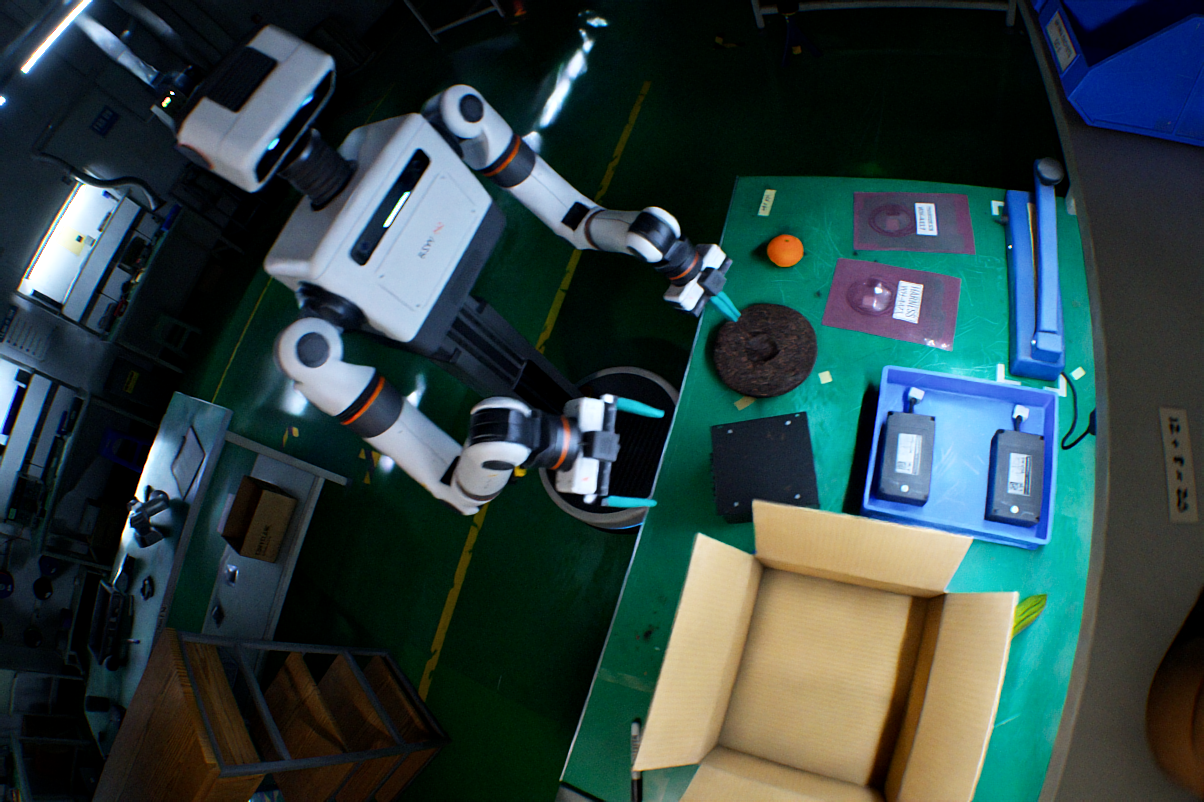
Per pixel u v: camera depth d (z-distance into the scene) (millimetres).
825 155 1946
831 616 725
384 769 1563
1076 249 707
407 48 4680
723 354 927
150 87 3436
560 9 3487
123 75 3255
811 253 944
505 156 795
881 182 927
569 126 2742
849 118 1958
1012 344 701
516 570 1908
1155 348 242
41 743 2722
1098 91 268
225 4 3668
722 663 643
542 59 3224
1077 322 678
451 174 710
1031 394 651
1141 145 273
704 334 986
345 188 619
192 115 420
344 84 5179
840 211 946
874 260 883
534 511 1961
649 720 552
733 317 837
